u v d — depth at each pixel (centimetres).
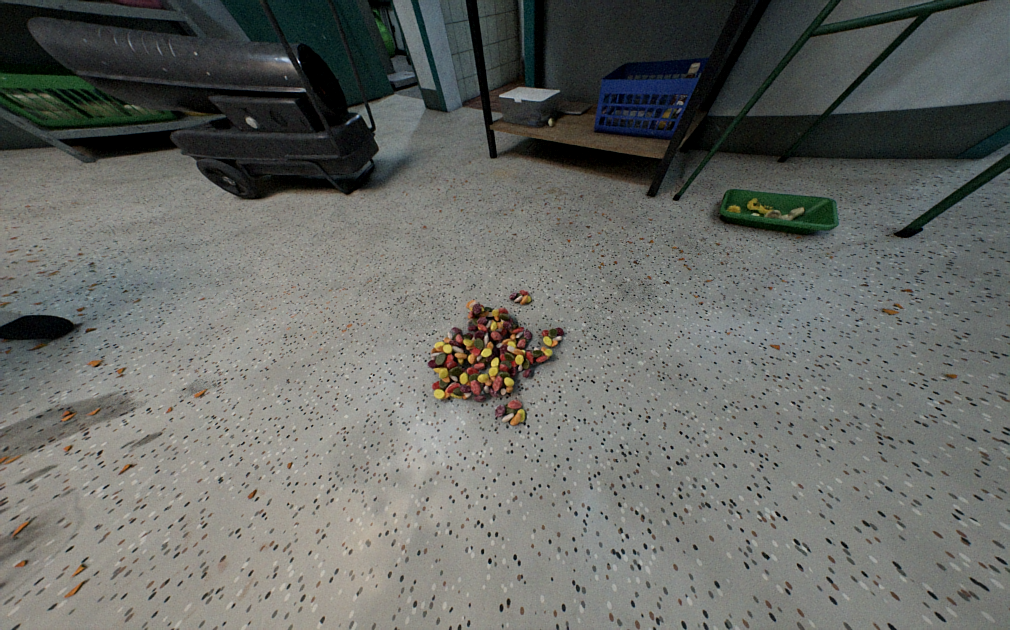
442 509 44.7
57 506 52.4
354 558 42.2
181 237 108.5
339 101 112.8
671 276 76.1
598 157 135.9
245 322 76.8
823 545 40.4
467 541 41.9
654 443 48.5
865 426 49.3
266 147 111.8
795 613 36.9
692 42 109.7
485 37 227.0
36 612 44.7
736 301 68.4
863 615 37.1
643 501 43.4
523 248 90.5
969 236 76.5
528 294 74.7
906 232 77.5
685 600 37.3
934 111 95.3
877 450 47.2
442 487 46.6
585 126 120.0
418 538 42.7
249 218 117.0
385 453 51.0
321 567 42.1
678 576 38.5
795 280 71.5
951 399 52.0
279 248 100.9
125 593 44.2
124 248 104.4
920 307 64.0
